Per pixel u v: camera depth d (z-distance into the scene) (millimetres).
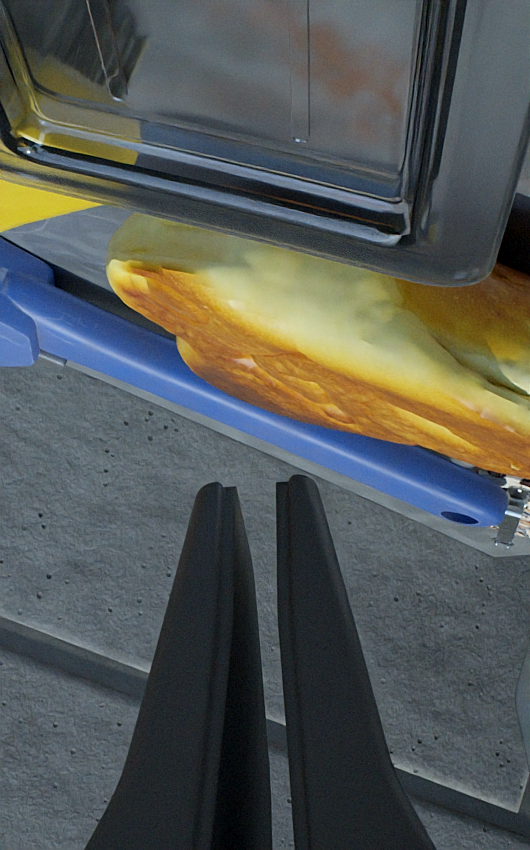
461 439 423
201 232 401
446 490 595
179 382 570
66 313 555
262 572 705
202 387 572
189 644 111
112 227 503
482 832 739
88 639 675
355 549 721
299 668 108
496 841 742
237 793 112
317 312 387
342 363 390
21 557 667
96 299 579
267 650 704
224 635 112
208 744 106
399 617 728
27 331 552
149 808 103
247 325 396
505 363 373
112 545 681
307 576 113
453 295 377
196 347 457
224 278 388
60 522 674
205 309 400
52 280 560
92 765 673
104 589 679
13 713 662
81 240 524
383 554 726
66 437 676
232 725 111
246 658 119
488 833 740
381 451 589
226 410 579
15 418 669
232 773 110
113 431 684
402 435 449
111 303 577
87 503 678
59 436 675
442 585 737
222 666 110
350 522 721
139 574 685
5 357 585
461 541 740
